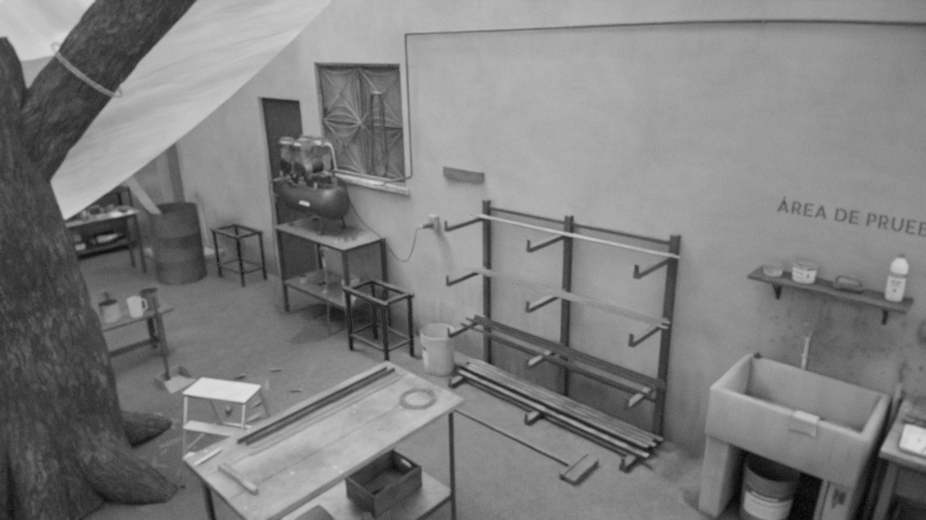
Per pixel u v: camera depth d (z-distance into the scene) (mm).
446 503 3955
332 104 6276
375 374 3763
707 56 3665
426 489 3720
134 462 4041
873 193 3242
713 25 3599
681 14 3707
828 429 3142
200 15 4510
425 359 5427
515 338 5275
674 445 4449
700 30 3656
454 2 4850
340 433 3232
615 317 4538
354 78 5923
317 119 6453
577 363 4883
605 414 4670
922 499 2836
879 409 3252
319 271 6944
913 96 3000
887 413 3436
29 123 3460
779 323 3755
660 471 4190
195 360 5846
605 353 4677
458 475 4201
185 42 4521
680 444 4431
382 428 3260
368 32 5601
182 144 8771
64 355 3784
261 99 7179
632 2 3893
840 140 3293
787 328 3729
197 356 5920
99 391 4005
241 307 6985
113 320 5597
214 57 4589
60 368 3771
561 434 4598
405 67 5388
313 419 3360
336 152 6474
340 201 6064
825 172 3384
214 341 6207
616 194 4287
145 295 5797
